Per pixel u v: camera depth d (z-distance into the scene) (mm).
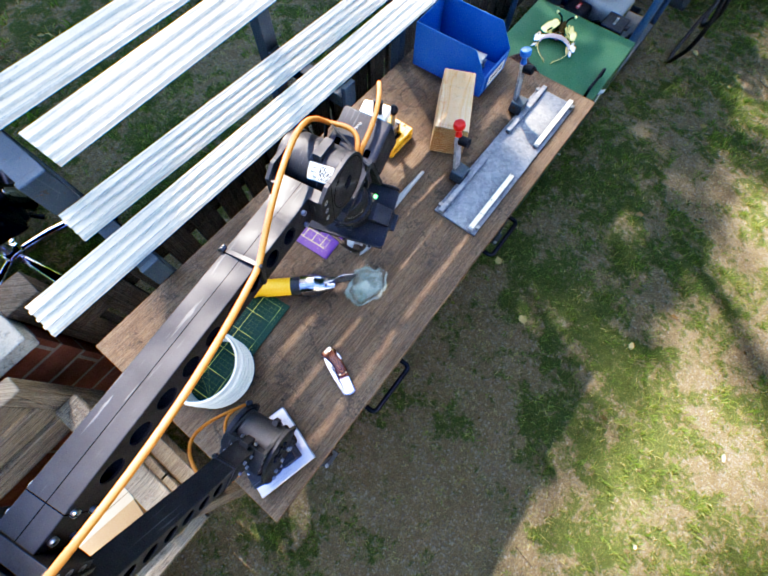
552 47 1577
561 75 1520
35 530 224
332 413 777
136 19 458
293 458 672
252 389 793
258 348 823
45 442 987
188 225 1211
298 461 730
